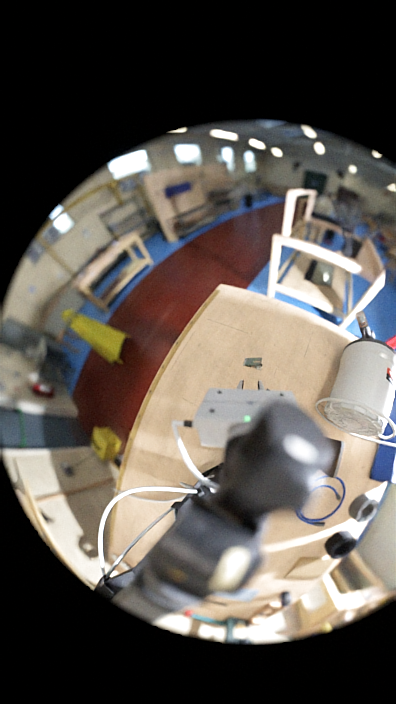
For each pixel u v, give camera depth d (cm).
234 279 167.2
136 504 30.5
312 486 5.1
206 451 36.8
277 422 7.9
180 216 175.0
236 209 298.7
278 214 281.1
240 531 5.8
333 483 33.1
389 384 22.2
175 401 40.7
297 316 47.9
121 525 26.3
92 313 176.9
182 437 37.8
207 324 47.5
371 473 32.0
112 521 26.0
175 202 150.9
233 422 15.8
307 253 153.2
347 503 30.5
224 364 43.4
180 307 156.4
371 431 24.7
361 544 70.0
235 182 328.7
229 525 5.9
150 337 146.2
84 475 60.8
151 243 248.1
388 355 23.6
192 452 36.7
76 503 32.8
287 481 5.2
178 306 157.1
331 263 147.9
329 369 42.5
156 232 281.3
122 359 140.2
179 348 45.3
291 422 8.6
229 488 6.7
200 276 172.7
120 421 120.0
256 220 252.6
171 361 44.2
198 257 191.1
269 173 350.0
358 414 23.0
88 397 127.6
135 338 147.4
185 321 149.6
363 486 31.6
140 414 39.4
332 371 42.3
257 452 6.5
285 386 41.3
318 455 6.9
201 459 36.2
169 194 115.4
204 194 183.1
